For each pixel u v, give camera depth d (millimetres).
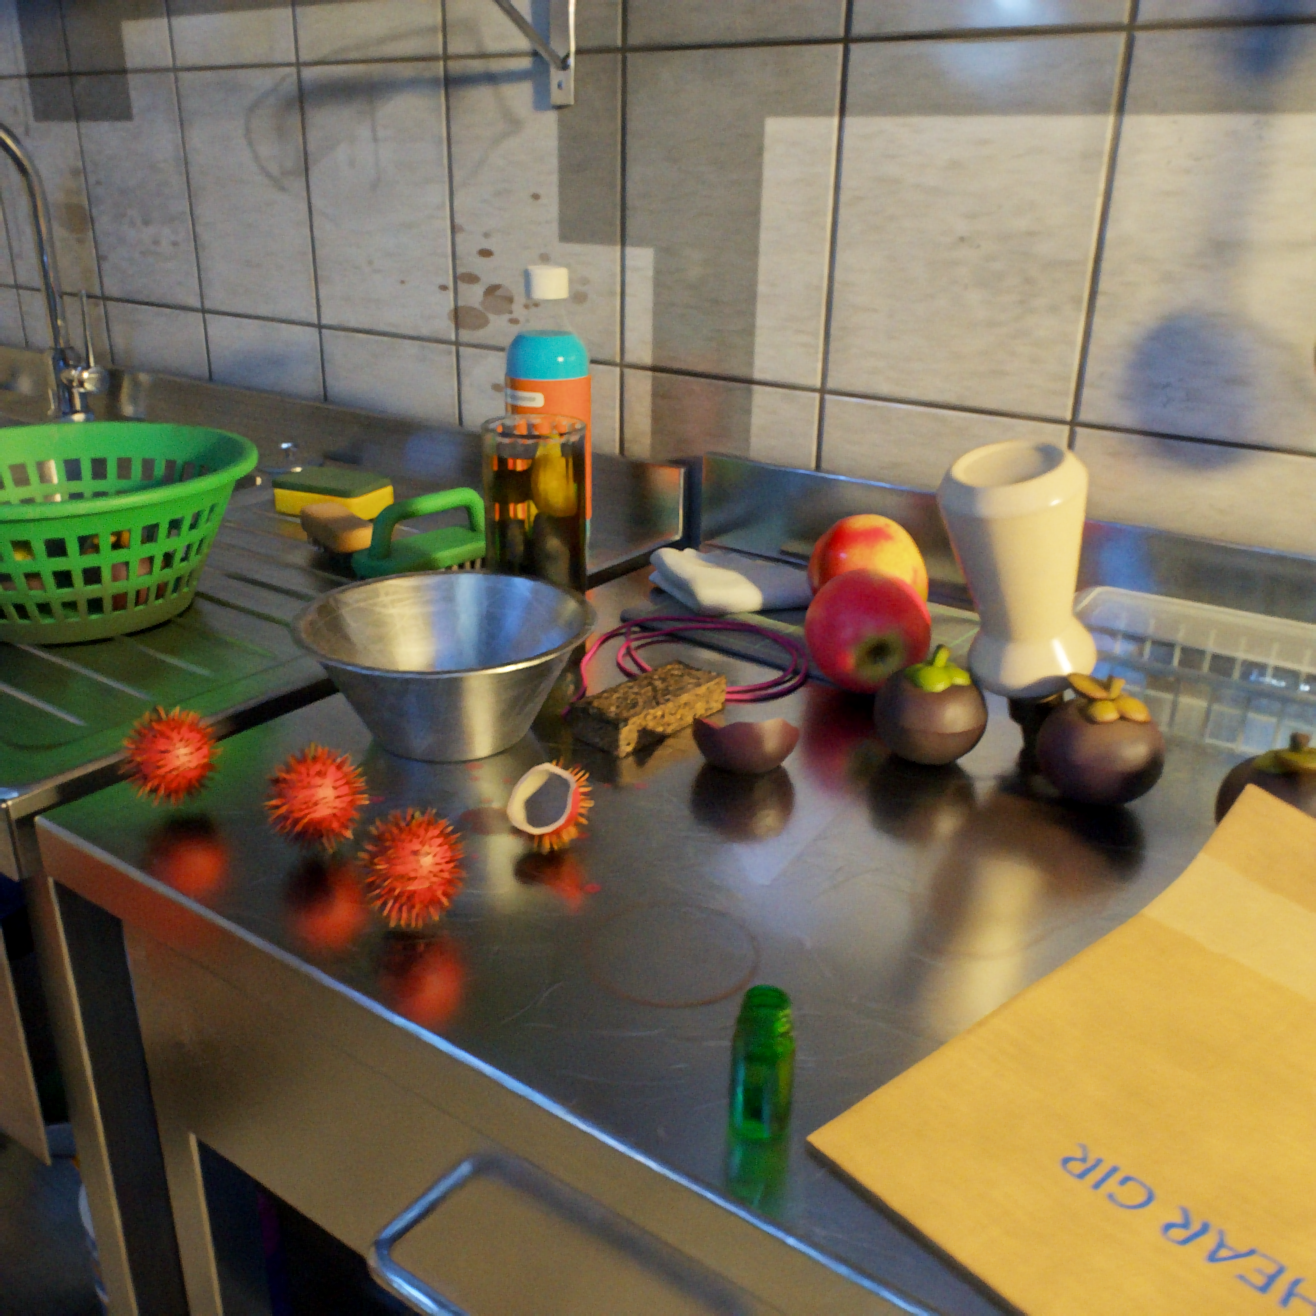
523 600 744
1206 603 830
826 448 984
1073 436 867
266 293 1326
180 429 963
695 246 999
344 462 1306
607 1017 472
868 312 929
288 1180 584
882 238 905
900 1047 459
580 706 691
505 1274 496
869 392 948
